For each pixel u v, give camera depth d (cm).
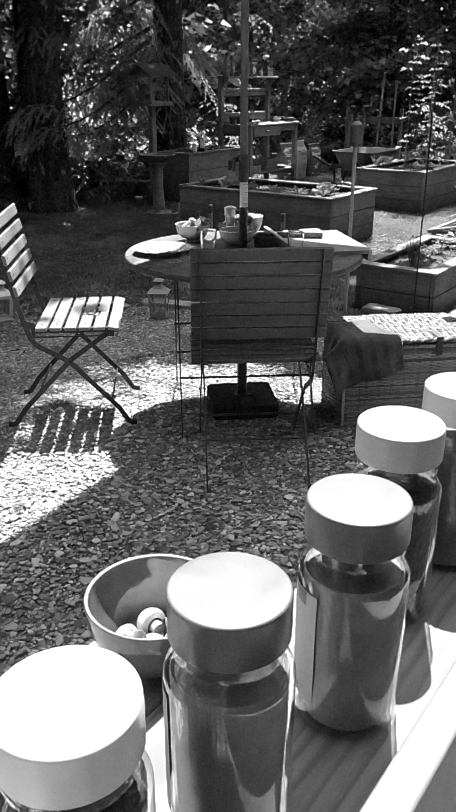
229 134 1010.7
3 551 245.0
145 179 956.3
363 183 885.4
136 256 317.3
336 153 958.1
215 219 729.9
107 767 19.0
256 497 279.4
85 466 299.5
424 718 27.2
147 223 800.7
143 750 20.4
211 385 361.5
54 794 18.7
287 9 1550.6
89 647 21.9
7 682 20.6
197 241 345.6
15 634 209.4
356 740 31.9
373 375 320.2
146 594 89.4
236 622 22.9
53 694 20.2
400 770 25.1
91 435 327.0
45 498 276.8
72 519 262.9
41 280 572.0
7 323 479.5
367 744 31.7
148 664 76.9
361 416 36.9
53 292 539.7
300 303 261.0
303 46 1590.6
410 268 481.4
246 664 23.3
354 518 28.3
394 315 351.9
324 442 318.8
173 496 278.4
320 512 28.8
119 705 19.9
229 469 299.3
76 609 218.6
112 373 395.5
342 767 30.7
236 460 303.8
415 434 35.1
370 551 28.4
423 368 326.7
